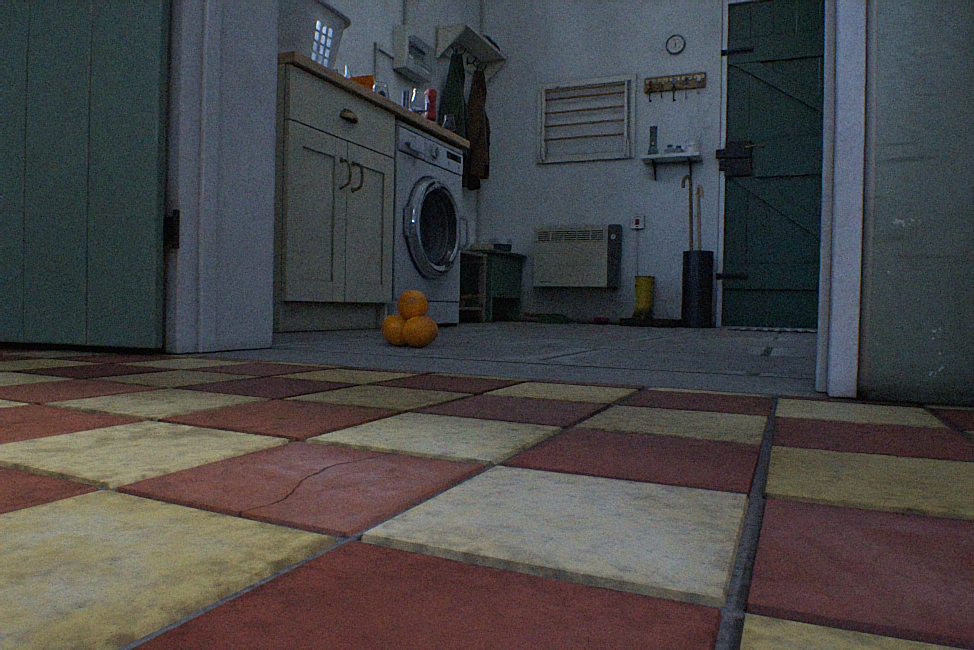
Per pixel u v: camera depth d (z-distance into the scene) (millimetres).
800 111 4024
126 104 1184
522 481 387
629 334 2751
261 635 199
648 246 4393
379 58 3695
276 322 2206
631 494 363
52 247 1232
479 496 354
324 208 2368
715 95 4201
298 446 471
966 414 678
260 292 1429
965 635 204
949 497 363
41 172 1234
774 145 4068
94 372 897
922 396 759
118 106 1188
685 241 4297
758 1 4108
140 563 251
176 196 1228
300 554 269
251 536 286
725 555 274
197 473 388
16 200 1251
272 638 197
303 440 505
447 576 248
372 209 2636
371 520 315
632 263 4437
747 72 4131
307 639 198
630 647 197
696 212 4265
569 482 387
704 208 4245
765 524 316
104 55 1194
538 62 4671
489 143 4604
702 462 446
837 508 343
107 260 1201
